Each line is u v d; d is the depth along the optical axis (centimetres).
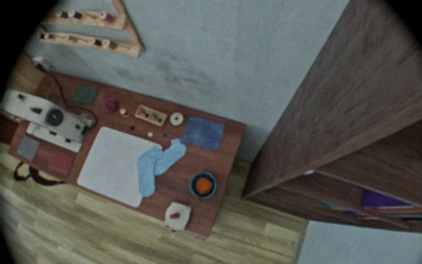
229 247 155.3
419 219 52.2
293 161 38.9
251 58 55.5
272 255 153.7
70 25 61.7
